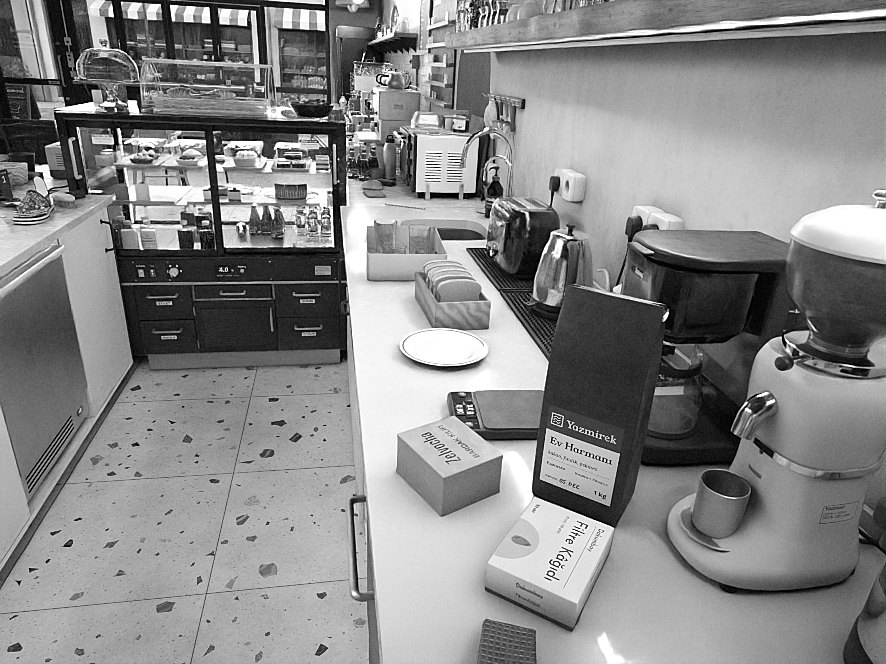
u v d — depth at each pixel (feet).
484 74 10.048
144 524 6.916
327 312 10.224
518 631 2.240
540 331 4.957
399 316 5.181
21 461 6.311
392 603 2.423
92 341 8.248
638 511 3.012
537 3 7.462
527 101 7.927
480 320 4.971
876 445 2.392
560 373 2.779
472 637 2.297
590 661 2.229
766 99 3.611
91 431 8.536
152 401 9.347
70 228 7.444
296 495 7.508
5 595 5.932
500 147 9.227
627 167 5.314
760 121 3.665
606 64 5.663
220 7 28.447
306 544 6.759
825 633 2.396
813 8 2.286
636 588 2.558
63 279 7.405
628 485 2.894
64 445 7.409
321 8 29.156
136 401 9.323
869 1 2.025
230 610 5.905
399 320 5.100
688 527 2.720
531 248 6.009
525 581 2.376
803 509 2.494
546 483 2.999
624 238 5.400
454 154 9.544
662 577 2.622
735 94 3.884
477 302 4.902
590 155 6.059
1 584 6.050
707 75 4.165
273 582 6.247
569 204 6.622
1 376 5.972
